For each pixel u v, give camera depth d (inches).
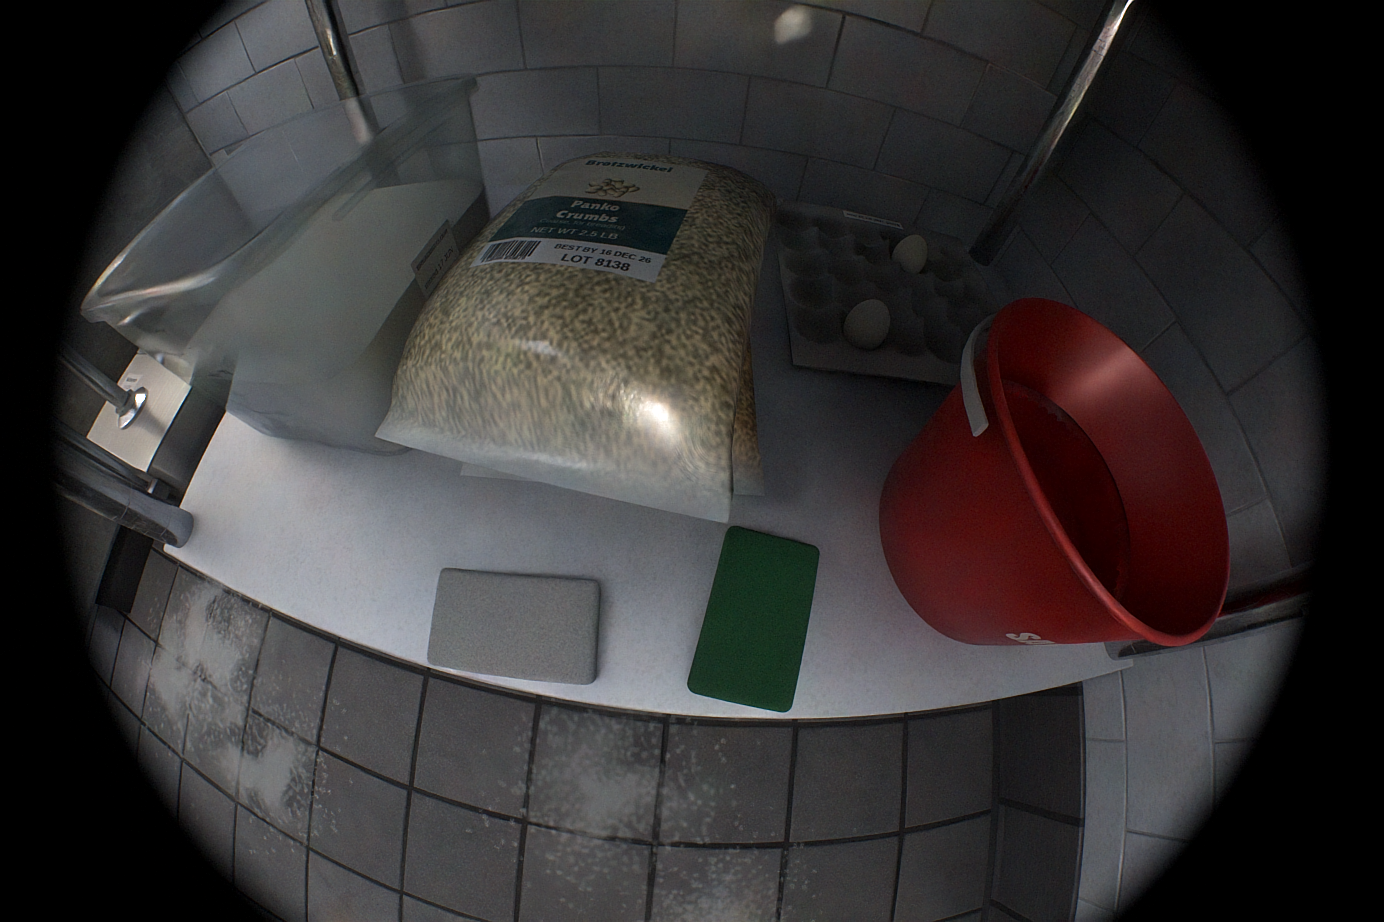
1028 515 5.63
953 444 7.87
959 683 9.32
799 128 18.17
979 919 10.49
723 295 8.08
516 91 16.78
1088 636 5.49
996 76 13.08
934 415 9.90
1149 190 9.94
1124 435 8.58
